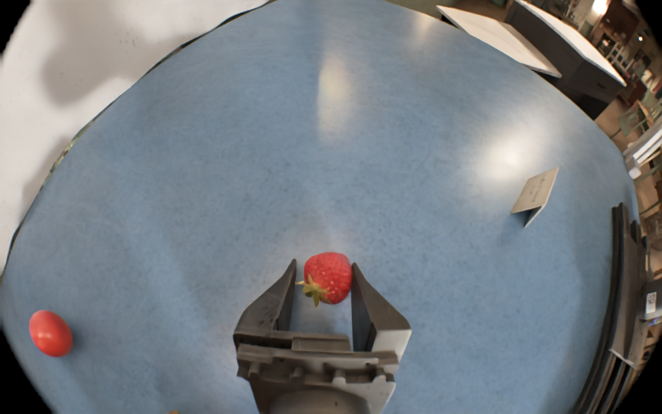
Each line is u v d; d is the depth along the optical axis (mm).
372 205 228
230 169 240
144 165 240
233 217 217
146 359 145
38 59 125
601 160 292
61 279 161
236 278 191
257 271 196
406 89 311
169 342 158
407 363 163
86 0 140
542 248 211
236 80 309
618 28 2278
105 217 206
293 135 263
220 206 221
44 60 137
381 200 231
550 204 238
